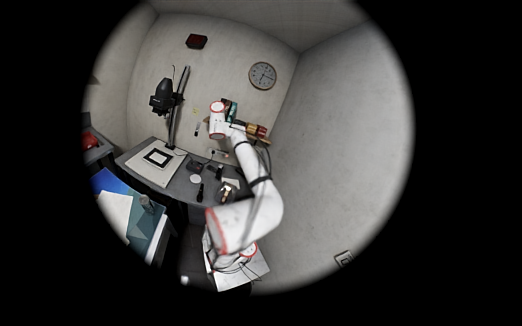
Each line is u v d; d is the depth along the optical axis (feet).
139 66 1.811
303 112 2.157
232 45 2.447
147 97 2.336
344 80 1.086
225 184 2.056
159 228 0.595
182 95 2.508
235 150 1.337
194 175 2.354
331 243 0.382
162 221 0.738
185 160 2.763
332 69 1.366
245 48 2.547
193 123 3.018
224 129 1.429
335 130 1.208
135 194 0.765
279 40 2.563
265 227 0.448
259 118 3.351
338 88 1.231
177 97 2.257
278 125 3.164
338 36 1.024
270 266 0.696
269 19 1.696
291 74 3.045
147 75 2.072
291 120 2.560
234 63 2.671
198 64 2.468
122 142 2.095
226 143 3.423
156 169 1.702
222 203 1.918
